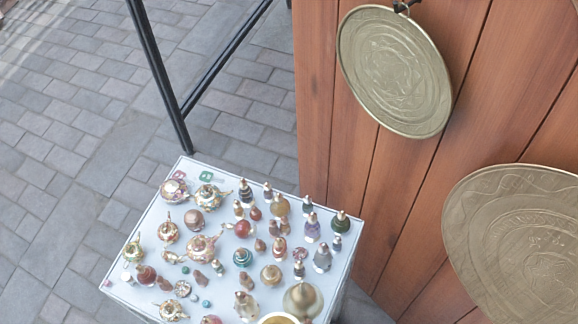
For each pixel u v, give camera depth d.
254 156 1.615
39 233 1.450
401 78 0.550
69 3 2.296
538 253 0.514
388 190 0.806
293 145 1.638
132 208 1.505
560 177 0.416
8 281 1.339
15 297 1.301
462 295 0.803
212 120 1.721
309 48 0.736
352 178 0.900
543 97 0.414
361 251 1.105
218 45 1.985
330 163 0.943
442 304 0.899
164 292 0.666
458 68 0.494
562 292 0.507
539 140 0.450
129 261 0.675
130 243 0.689
